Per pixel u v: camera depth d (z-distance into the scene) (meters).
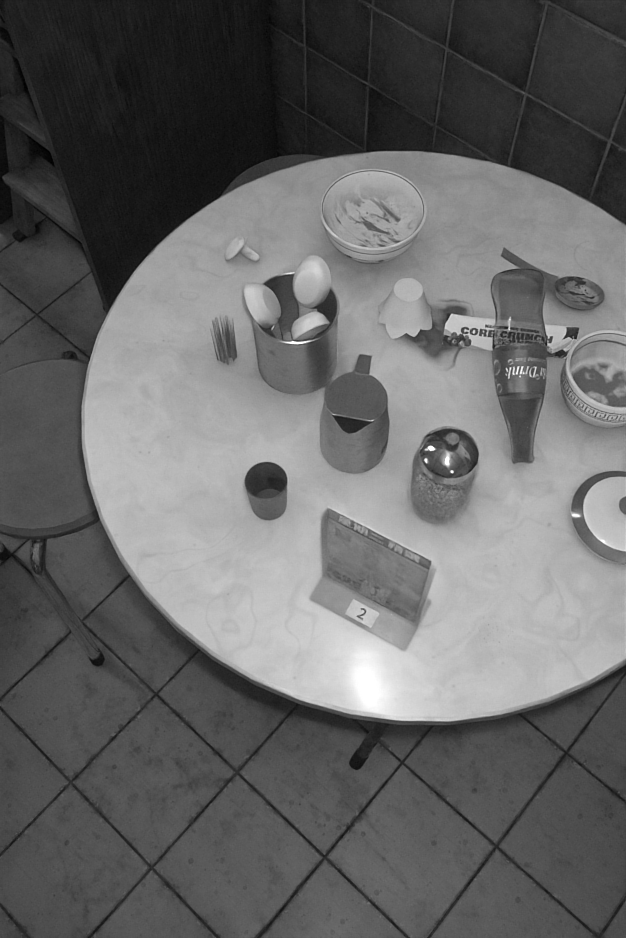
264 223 1.158
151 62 1.536
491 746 1.574
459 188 1.183
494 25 1.362
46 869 1.489
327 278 0.965
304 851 1.499
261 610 0.922
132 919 1.454
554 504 0.974
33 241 2.100
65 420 1.360
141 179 1.698
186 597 0.929
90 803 1.535
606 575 0.937
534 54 1.351
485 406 1.031
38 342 1.970
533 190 1.180
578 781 1.546
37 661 1.648
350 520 0.781
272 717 1.599
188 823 1.520
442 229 1.151
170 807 1.532
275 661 0.898
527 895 1.466
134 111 1.575
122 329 1.083
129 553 0.952
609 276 1.115
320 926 1.448
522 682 0.887
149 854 1.498
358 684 0.887
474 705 0.877
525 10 1.307
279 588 0.933
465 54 1.439
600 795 1.536
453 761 1.563
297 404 1.034
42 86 1.391
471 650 0.902
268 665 0.896
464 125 1.548
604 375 1.036
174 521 0.968
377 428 0.926
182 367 1.058
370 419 0.910
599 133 1.366
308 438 1.013
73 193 1.582
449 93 1.521
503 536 0.958
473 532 0.960
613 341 1.015
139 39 1.484
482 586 0.932
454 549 0.951
